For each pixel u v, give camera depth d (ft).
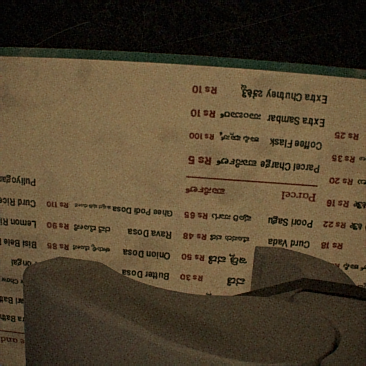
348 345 0.550
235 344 0.544
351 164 1.032
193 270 1.098
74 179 1.062
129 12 0.984
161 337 0.549
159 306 0.609
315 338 0.561
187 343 0.541
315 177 1.041
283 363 0.516
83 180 1.062
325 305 0.632
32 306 0.727
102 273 0.697
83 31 0.996
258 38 0.986
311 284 0.669
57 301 0.644
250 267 1.091
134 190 1.062
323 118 1.013
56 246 1.098
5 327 1.150
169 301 0.622
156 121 1.028
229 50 0.994
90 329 0.604
